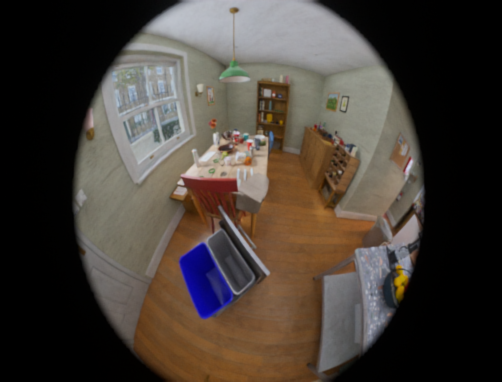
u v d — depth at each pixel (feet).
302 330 1.819
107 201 1.126
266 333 1.941
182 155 4.474
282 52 3.485
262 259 3.702
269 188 6.385
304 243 4.025
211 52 3.410
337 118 4.561
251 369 1.064
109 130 0.854
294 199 5.779
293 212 5.170
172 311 2.046
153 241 3.000
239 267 3.351
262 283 3.107
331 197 4.659
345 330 0.991
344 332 0.963
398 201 2.875
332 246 3.730
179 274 3.050
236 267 3.350
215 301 2.324
